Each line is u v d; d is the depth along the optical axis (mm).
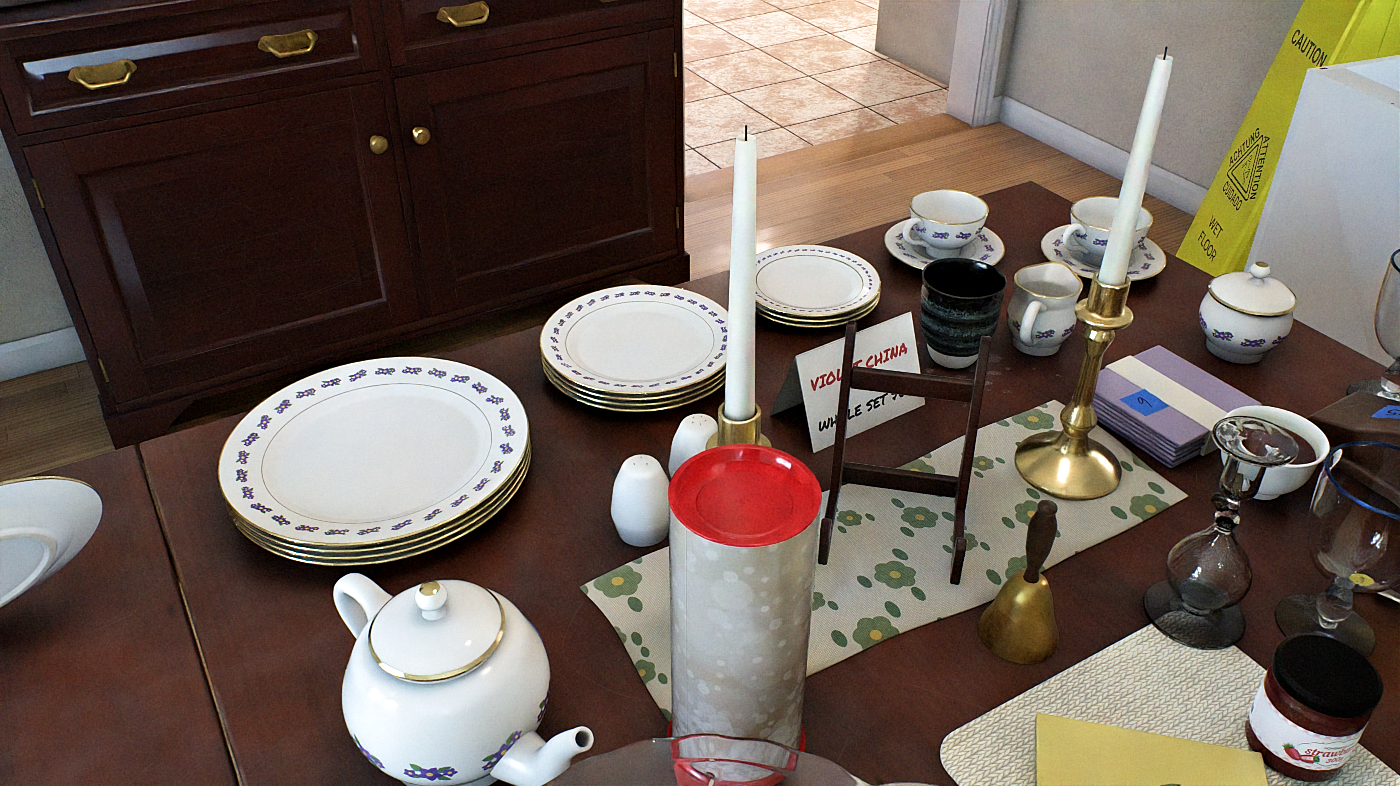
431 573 942
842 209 3152
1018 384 1164
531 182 2391
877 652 874
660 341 1177
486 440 1035
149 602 915
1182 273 1349
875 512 1003
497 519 996
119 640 883
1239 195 2488
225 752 800
